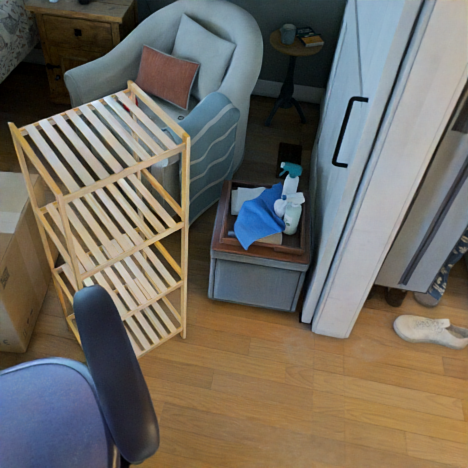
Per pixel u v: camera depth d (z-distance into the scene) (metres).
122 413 0.968
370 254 1.755
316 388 1.987
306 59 3.176
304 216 2.063
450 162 1.506
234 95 2.311
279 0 2.956
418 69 1.263
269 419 1.897
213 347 2.096
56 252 2.353
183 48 2.570
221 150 2.407
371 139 1.474
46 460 1.079
